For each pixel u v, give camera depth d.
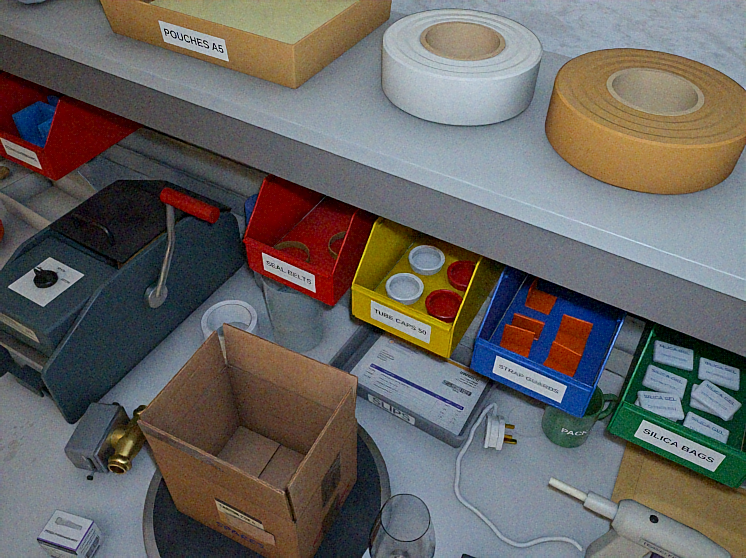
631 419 0.744
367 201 0.646
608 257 0.541
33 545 0.924
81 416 1.059
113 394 1.109
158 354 1.172
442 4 0.848
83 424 1.000
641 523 0.802
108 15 0.735
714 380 0.823
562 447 1.057
